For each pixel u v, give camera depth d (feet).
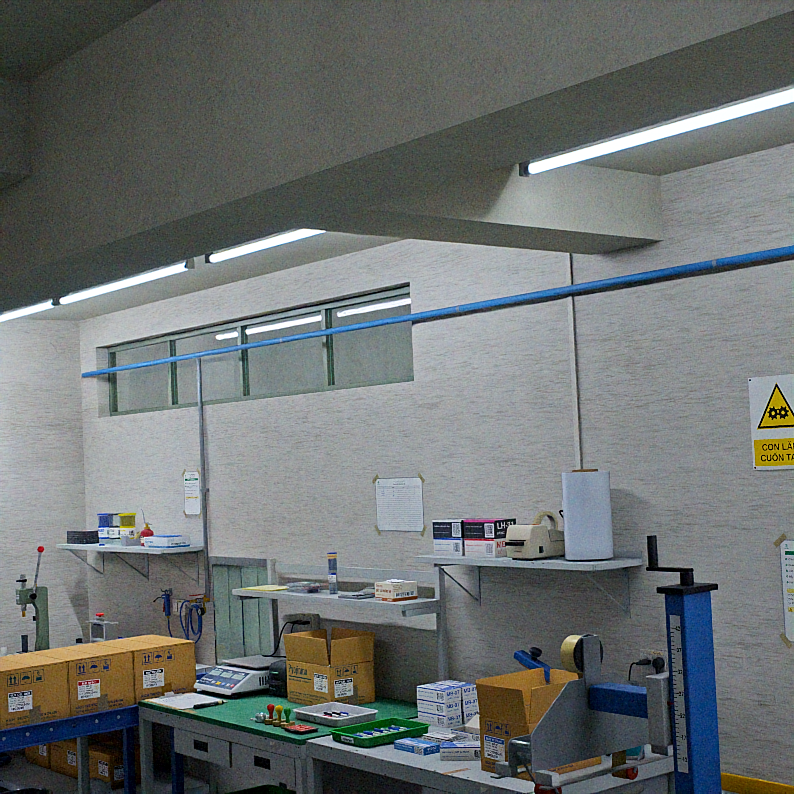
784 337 13.007
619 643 14.690
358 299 18.750
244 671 18.492
